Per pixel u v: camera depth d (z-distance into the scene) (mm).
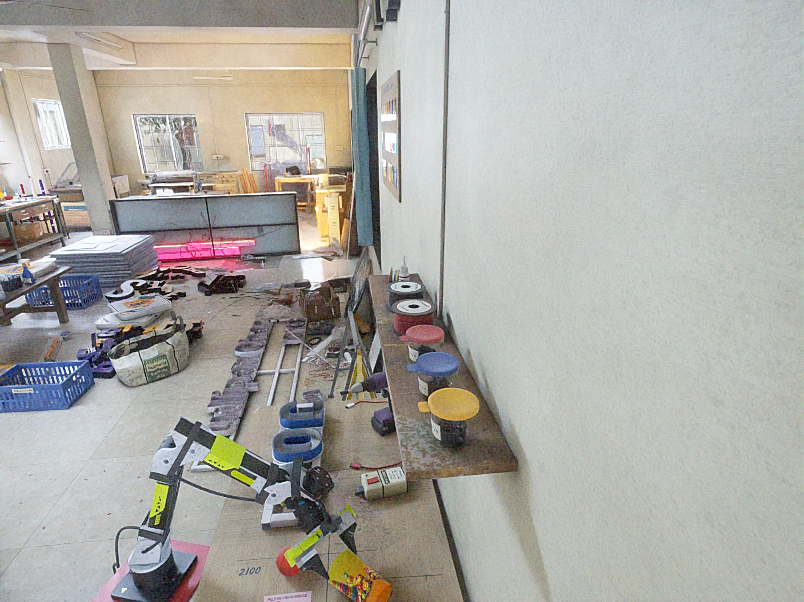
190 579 1168
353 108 3736
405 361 990
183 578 1167
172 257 6600
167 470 1028
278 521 1220
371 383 1509
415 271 1641
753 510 283
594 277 452
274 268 6244
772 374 266
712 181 302
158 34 6692
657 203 356
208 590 1063
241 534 1208
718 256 300
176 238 6590
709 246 307
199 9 4472
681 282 335
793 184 248
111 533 2175
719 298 301
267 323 4356
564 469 539
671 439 354
